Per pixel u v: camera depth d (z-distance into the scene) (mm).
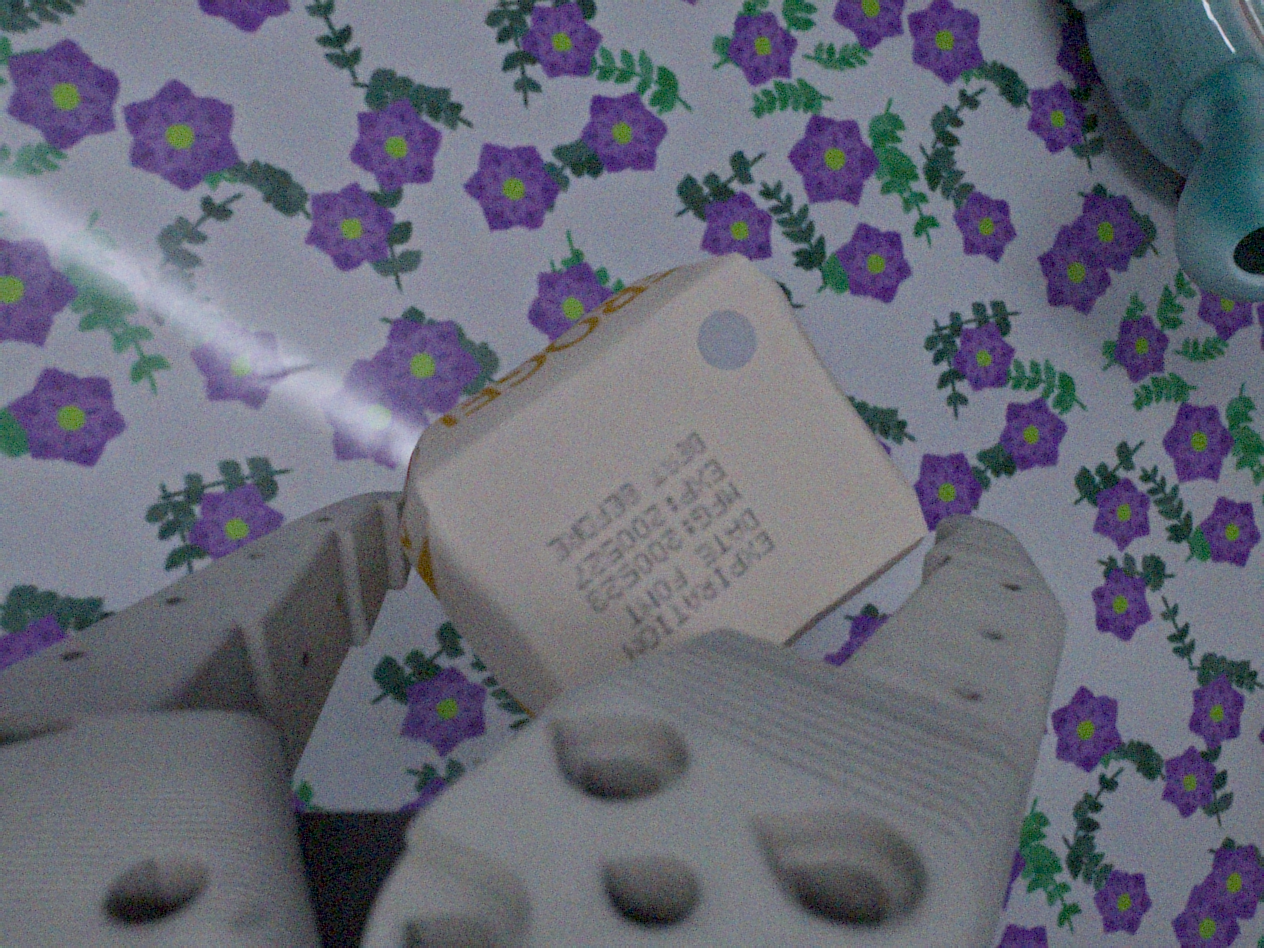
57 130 164
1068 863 217
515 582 79
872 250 205
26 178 163
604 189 190
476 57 183
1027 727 64
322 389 175
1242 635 230
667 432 83
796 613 87
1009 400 214
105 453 166
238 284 172
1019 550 91
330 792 175
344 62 177
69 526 164
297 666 84
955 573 84
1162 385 225
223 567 86
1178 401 226
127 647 72
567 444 81
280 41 174
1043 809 215
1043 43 217
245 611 77
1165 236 225
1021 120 215
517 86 185
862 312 204
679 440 83
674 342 84
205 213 170
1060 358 217
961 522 98
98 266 166
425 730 180
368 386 178
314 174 175
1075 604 218
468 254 183
